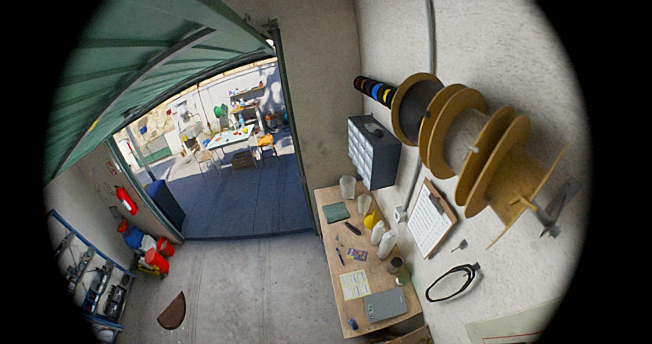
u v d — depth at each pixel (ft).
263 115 16.201
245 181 10.224
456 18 0.657
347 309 2.224
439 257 1.676
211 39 1.096
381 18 1.745
